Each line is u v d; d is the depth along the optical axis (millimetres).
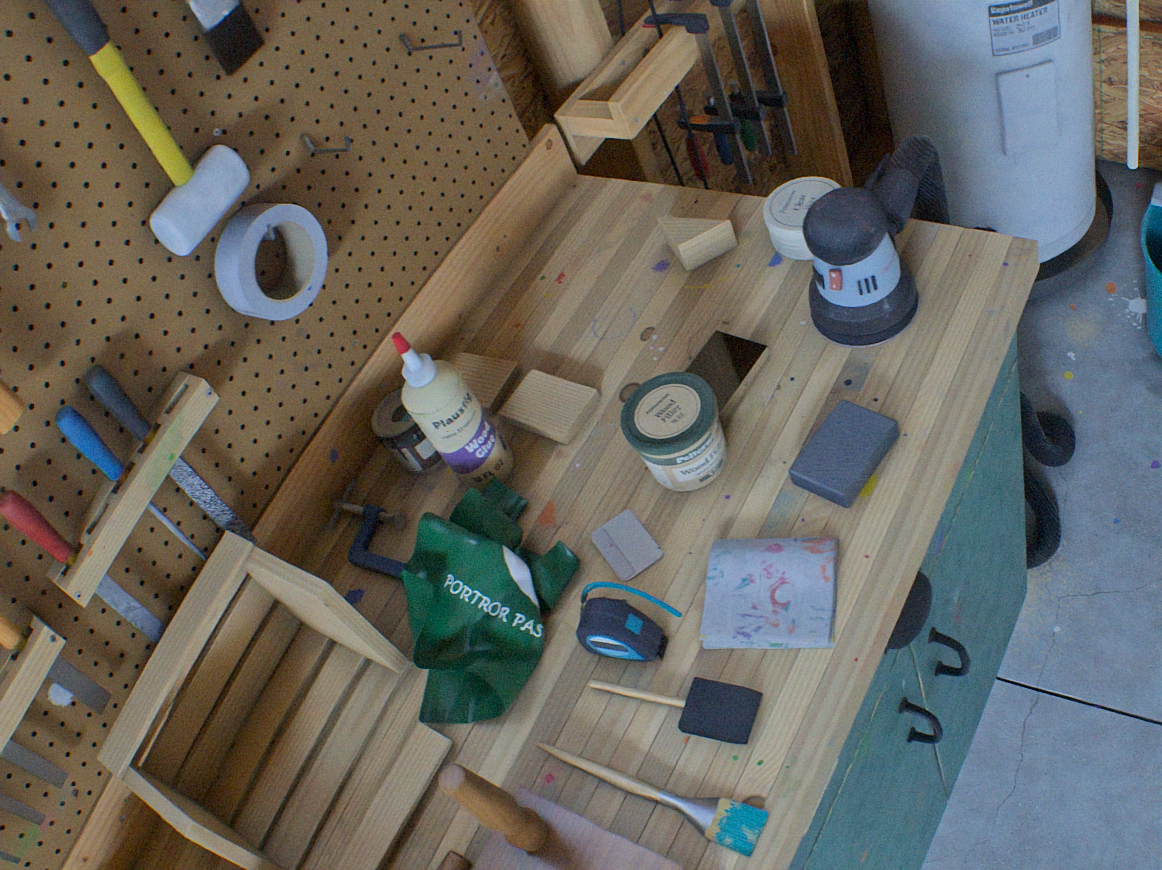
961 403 1076
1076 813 1668
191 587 908
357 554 1101
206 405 901
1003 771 1739
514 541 1052
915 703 1245
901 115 2111
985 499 1329
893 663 1113
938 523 1142
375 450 1207
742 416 1123
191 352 920
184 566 960
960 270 1186
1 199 661
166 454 865
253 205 932
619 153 1614
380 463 1193
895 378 1112
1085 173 2197
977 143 2038
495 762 939
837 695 917
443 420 1029
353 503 1165
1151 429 2080
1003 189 2125
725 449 1083
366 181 1086
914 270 1199
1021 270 1168
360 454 1185
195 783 938
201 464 960
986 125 1996
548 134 1361
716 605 988
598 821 887
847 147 2652
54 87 695
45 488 779
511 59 1470
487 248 1310
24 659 736
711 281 1254
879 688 1082
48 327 752
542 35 1455
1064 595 1910
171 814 770
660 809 884
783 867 864
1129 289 2307
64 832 831
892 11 1880
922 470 1038
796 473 1035
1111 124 2463
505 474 1129
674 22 1406
